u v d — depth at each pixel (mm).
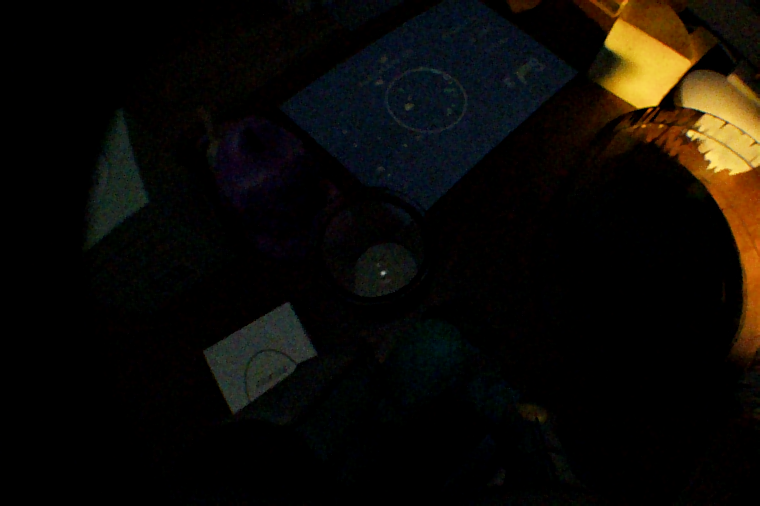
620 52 365
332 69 365
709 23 500
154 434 249
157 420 253
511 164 367
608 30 452
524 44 416
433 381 95
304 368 69
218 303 288
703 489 1176
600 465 296
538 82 401
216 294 290
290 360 272
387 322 305
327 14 1535
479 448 269
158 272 239
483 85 388
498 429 108
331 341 294
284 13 1507
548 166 373
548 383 310
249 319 289
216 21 1449
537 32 429
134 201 181
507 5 437
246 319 288
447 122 367
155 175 211
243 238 307
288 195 229
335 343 294
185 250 242
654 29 336
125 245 193
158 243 215
